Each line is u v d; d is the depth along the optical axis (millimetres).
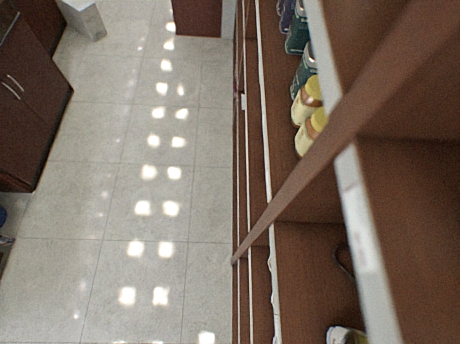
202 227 1785
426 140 234
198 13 2420
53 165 1930
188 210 1833
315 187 353
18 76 1614
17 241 1680
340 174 251
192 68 2444
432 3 149
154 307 1556
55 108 1994
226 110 2245
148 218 1792
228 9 2380
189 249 1715
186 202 1858
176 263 1673
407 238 193
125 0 2843
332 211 460
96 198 1835
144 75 2373
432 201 207
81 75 2333
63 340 1460
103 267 1639
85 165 1944
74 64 2387
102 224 1757
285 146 613
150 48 2533
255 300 769
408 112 201
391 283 178
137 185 1895
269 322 746
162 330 1507
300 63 613
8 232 1702
